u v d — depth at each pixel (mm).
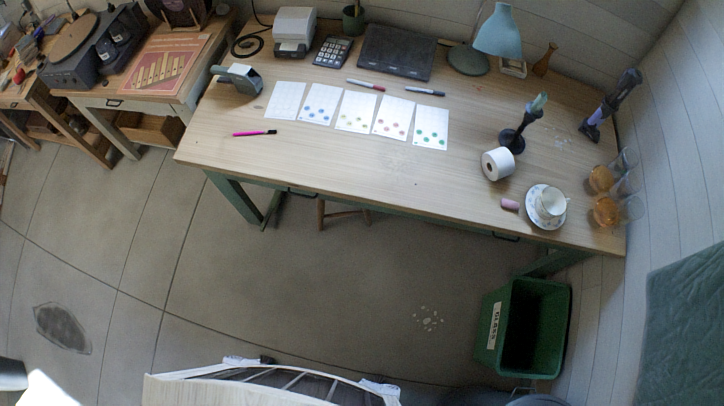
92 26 958
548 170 987
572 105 1087
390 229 1706
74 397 1288
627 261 932
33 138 1765
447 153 994
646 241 848
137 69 1061
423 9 1082
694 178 645
